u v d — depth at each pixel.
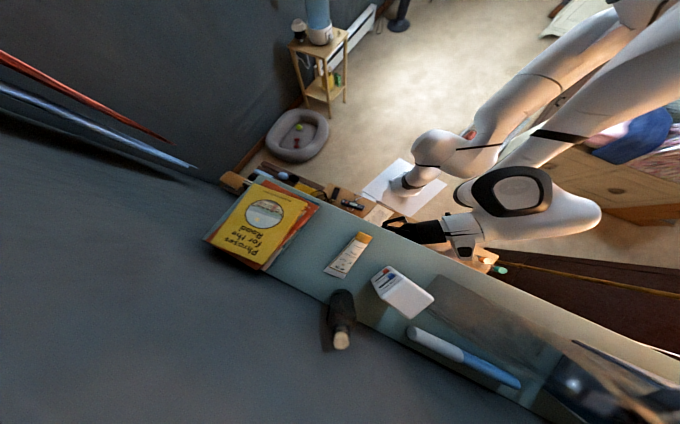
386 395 0.138
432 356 0.225
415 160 0.498
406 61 1.658
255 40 1.005
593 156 0.983
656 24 0.158
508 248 1.389
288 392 0.106
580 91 0.203
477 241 0.273
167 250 0.197
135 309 0.114
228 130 1.249
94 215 0.199
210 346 0.112
